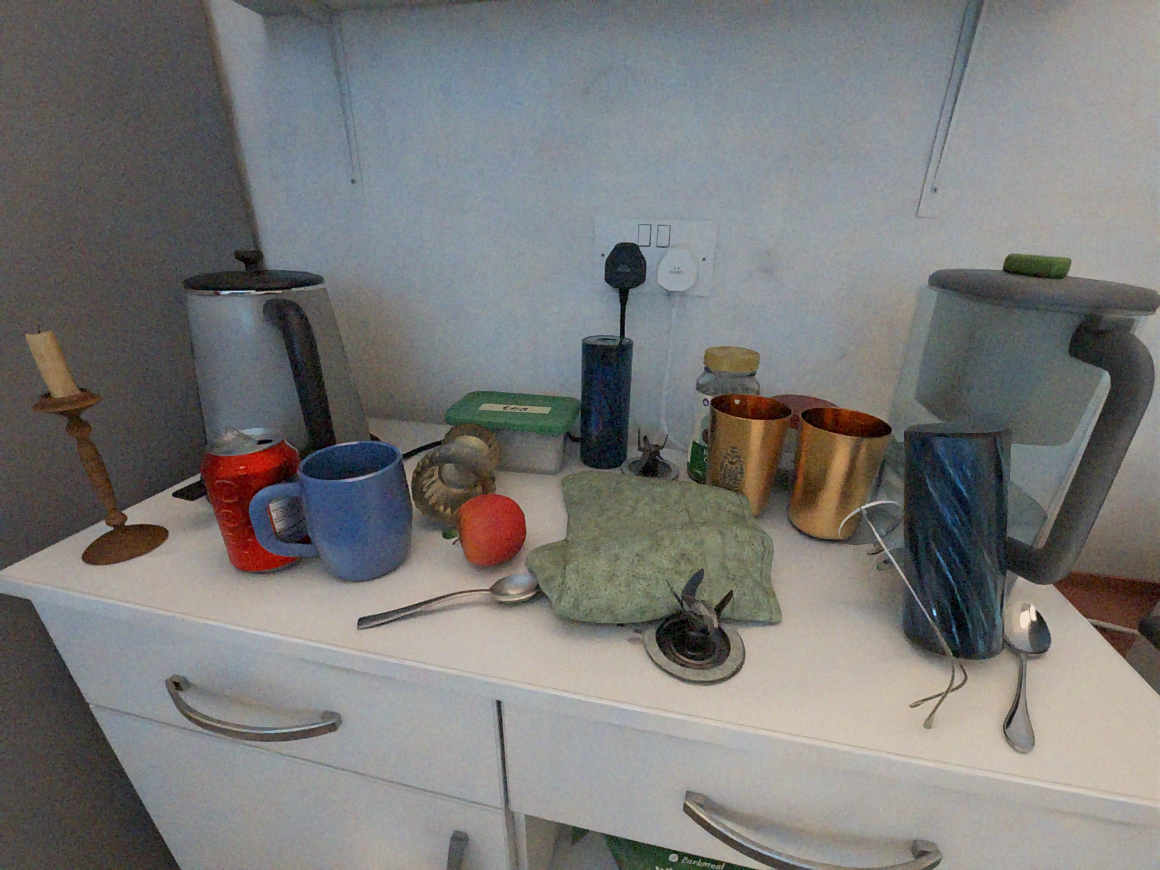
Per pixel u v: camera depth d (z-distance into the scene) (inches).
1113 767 10.72
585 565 14.16
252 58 23.50
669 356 24.15
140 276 21.07
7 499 17.48
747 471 18.39
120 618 14.80
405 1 20.82
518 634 13.94
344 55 22.60
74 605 15.06
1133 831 10.93
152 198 21.19
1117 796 10.15
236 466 14.34
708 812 13.52
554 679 12.58
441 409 28.90
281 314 16.09
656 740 12.82
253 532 15.07
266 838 19.56
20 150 16.83
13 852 18.49
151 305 21.63
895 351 22.86
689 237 22.42
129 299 20.74
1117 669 13.24
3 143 16.38
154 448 22.39
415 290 26.40
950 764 10.75
